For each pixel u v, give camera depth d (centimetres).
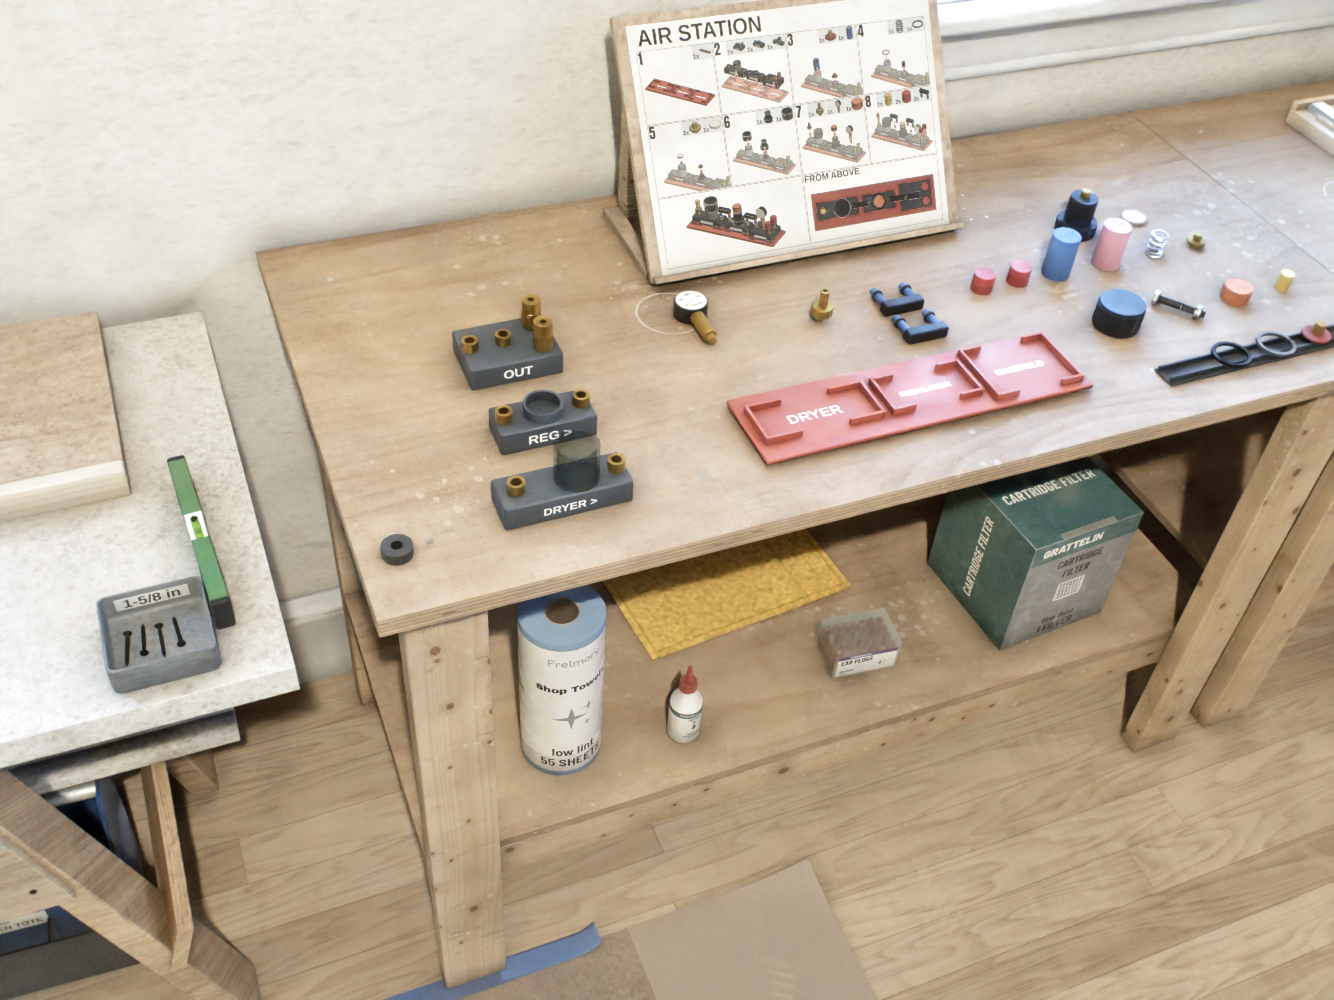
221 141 158.4
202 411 155.7
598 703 177.3
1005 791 220.1
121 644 130.1
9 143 149.1
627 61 160.9
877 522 223.2
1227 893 209.0
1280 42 215.3
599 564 133.4
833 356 160.3
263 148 161.0
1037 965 198.3
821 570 213.9
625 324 162.2
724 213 168.9
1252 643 216.0
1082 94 206.3
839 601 209.9
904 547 219.4
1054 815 217.3
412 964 192.2
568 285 167.2
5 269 158.8
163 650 129.4
